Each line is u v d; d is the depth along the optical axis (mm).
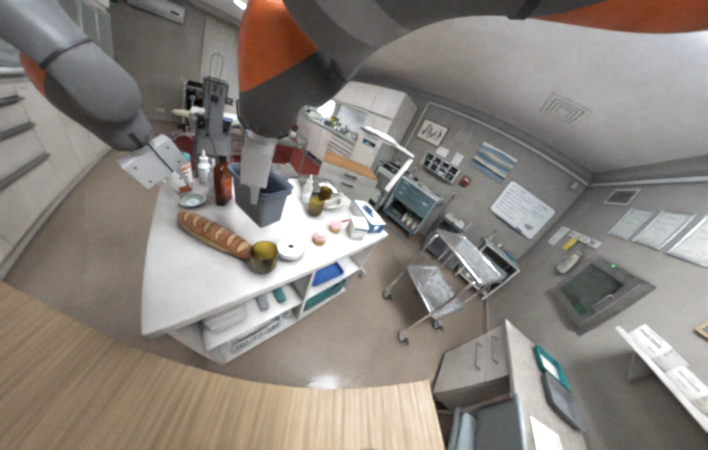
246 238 467
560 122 1073
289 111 213
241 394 183
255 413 171
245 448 126
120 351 119
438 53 1313
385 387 297
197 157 1241
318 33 84
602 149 891
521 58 796
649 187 564
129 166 188
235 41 2057
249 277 375
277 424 172
